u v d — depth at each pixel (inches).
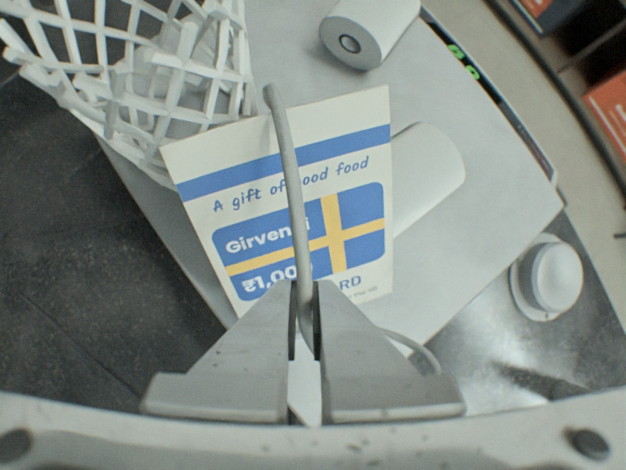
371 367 3.23
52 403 2.14
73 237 12.24
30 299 11.88
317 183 6.49
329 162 6.28
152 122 8.99
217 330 12.37
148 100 4.14
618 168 49.60
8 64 12.26
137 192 9.00
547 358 13.15
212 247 6.76
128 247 12.38
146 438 2.01
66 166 12.44
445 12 53.55
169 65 3.60
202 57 9.44
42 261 12.06
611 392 2.18
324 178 6.47
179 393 2.66
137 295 12.26
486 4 54.57
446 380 2.80
